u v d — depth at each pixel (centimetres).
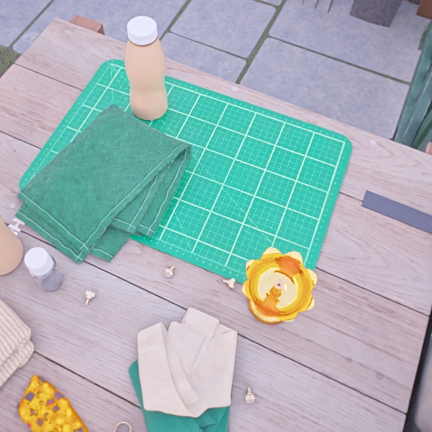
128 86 86.4
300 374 63.2
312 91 194.8
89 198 71.4
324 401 61.6
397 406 61.5
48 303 67.0
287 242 72.1
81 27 93.8
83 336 64.9
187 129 82.0
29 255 62.0
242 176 77.6
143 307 67.1
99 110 83.6
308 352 64.6
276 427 60.0
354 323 66.6
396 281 69.7
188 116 83.3
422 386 64.2
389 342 65.4
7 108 83.7
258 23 213.5
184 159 75.5
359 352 64.7
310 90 195.0
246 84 195.9
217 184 76.8
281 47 206.6
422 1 212.1
